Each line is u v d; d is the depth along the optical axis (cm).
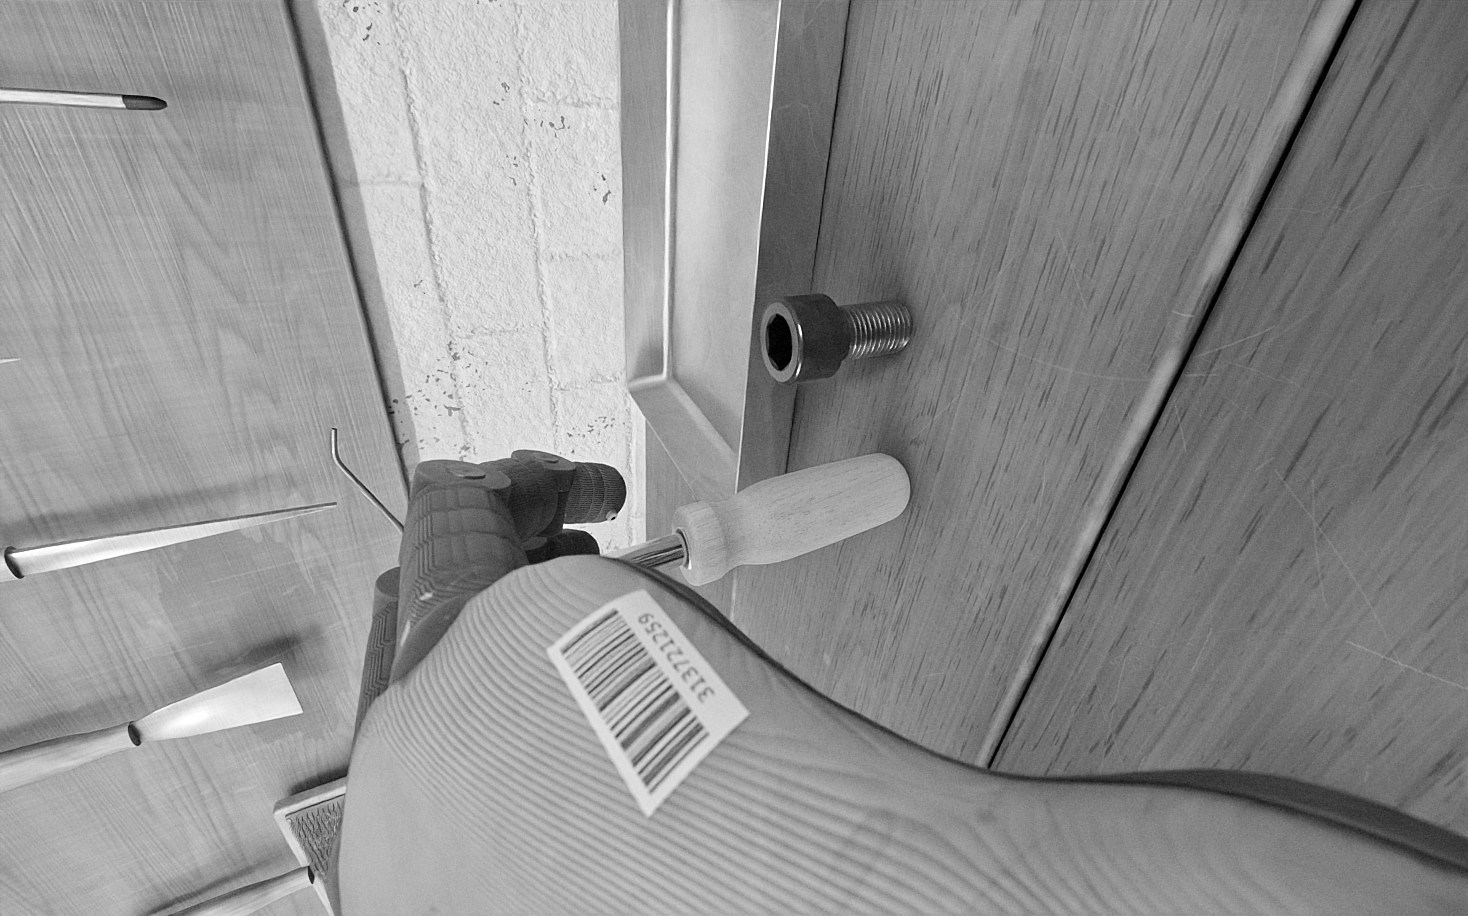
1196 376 14.6
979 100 18.8
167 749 48.2
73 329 33.9
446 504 8.2
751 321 26.9
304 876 57.9
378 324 43.4
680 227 41.3
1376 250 11.5
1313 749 13.7
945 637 24.4
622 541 65.1
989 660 22.4
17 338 33.0
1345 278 11.9
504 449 53.0
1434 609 11.6
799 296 20.9
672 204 41.7
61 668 41.6
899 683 27.7
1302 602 13.4
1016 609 20.8
